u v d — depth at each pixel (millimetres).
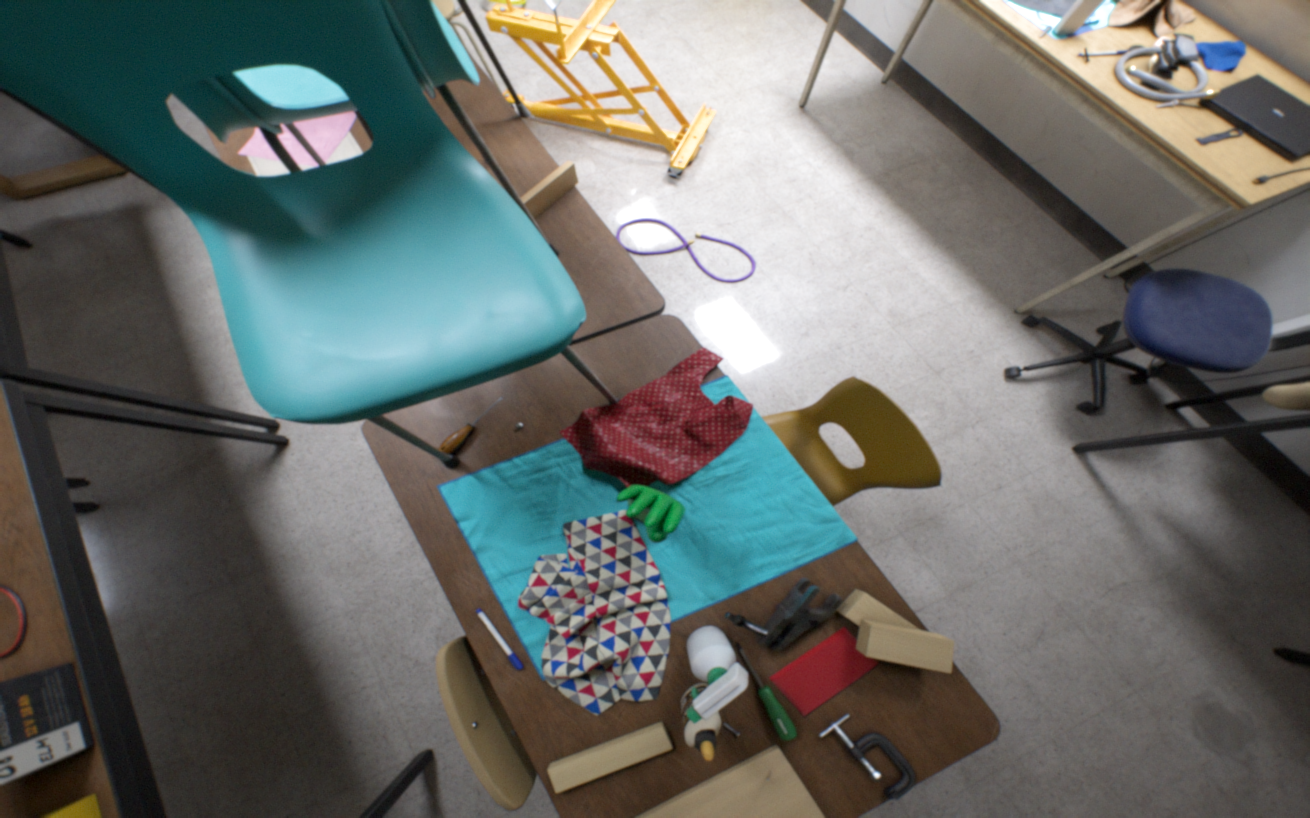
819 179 2025
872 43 2222
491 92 1151
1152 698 1403
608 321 952
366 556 1474
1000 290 1864
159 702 1332
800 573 802
